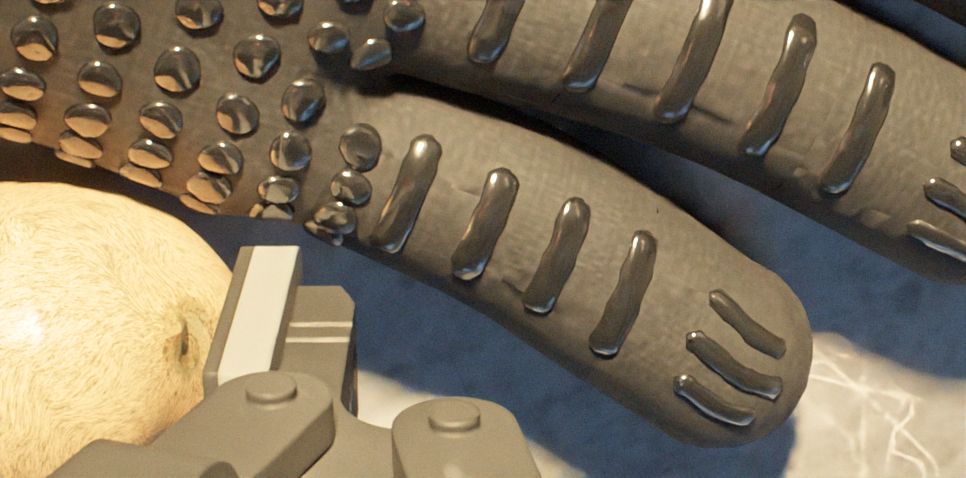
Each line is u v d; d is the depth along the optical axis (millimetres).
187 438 182
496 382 267
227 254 254
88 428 207
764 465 278
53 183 225
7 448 205
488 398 268
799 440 277
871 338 272
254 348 203
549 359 266
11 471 207
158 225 224
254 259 224
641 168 257
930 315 272
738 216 261
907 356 274
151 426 214
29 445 205
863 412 277
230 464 171
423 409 189
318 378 195
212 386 198
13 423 204
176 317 215
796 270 266
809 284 267
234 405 189
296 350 212
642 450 274
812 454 278
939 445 281
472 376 266
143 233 220
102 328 207
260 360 200
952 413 279
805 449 278
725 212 261
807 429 277
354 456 191
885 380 275
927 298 270
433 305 261
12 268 207
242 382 193
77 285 208
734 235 262
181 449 180
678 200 259
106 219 219
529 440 271
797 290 267
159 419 215
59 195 221
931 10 253
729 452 276
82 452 169
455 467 179
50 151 245
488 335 264
